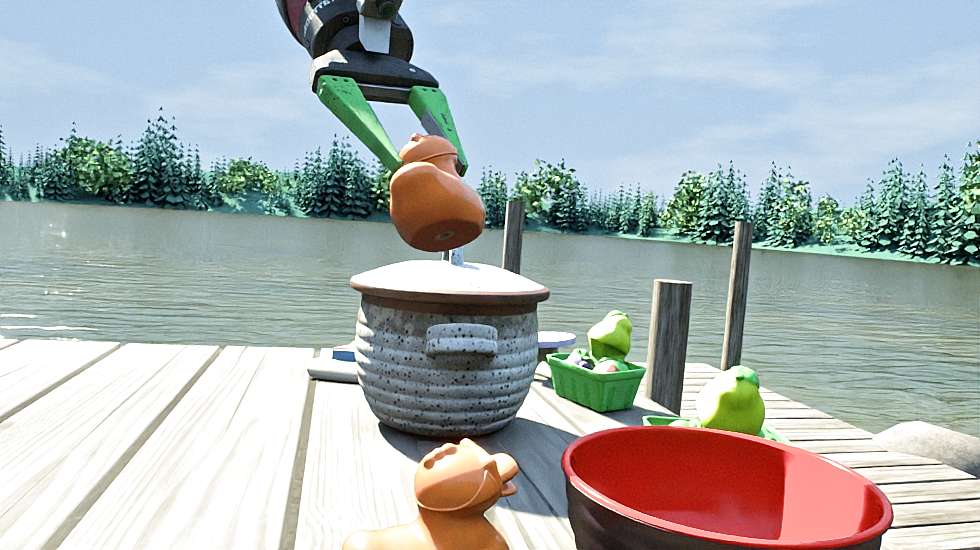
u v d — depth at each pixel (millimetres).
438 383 615
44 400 682
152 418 656
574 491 364
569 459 387
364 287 633
